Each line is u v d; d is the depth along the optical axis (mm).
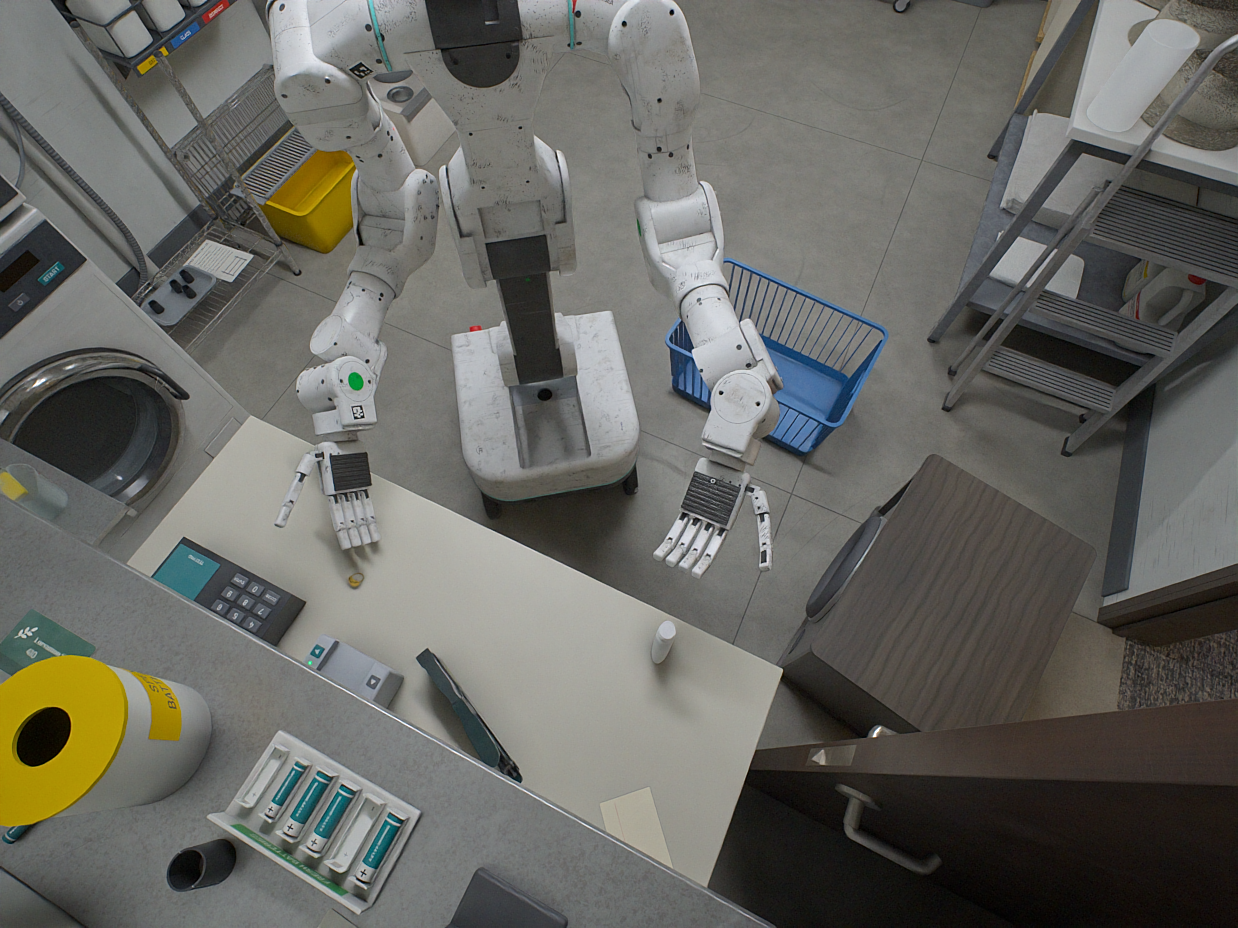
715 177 2791
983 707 1470
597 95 3030
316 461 985
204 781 550
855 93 3037
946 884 1520
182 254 2587
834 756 859
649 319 2455
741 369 897
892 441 2226
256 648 598
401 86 2956
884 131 2920
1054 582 1597
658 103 884
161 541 1083
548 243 1200
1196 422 1915
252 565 1065
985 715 1463
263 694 580
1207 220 1678
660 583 2007
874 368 2358
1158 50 1412
